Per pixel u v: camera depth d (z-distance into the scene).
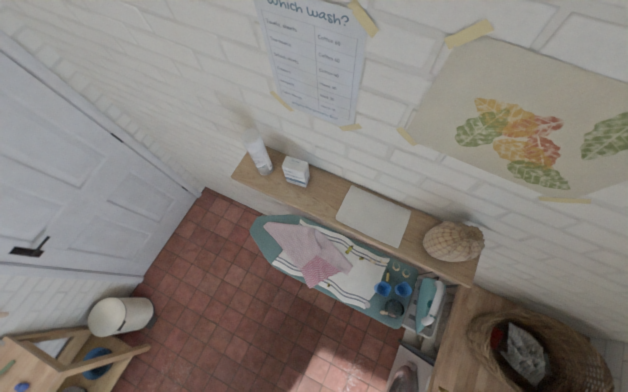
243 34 0.554
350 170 0.888
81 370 1.511
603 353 1.203
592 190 0.499
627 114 0.358
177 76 0.850
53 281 1.573
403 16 0.379
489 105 0.438
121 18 0.700
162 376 2.034
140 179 1.856
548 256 0.796
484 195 0.669
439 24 0.367
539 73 0.362
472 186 0.664
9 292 1.379
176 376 2.033
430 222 0.898
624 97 0.342
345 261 1.444
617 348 1.158
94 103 1.376
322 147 0.834
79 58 1.090
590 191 0.503
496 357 1.254
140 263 2.193
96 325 1.813
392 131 0.610
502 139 0.488
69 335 1.760
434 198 0.798
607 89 0.343
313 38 0.479
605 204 0.522
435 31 0.380
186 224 2.453
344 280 1.420
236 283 2.265
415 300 1.389
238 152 1.234
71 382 1.856
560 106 0.388
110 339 1.948
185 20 0.594
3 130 1.104
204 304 2.210
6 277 1.335
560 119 0.406
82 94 1.310
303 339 2.111
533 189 0.567
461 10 0.341
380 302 1.381
